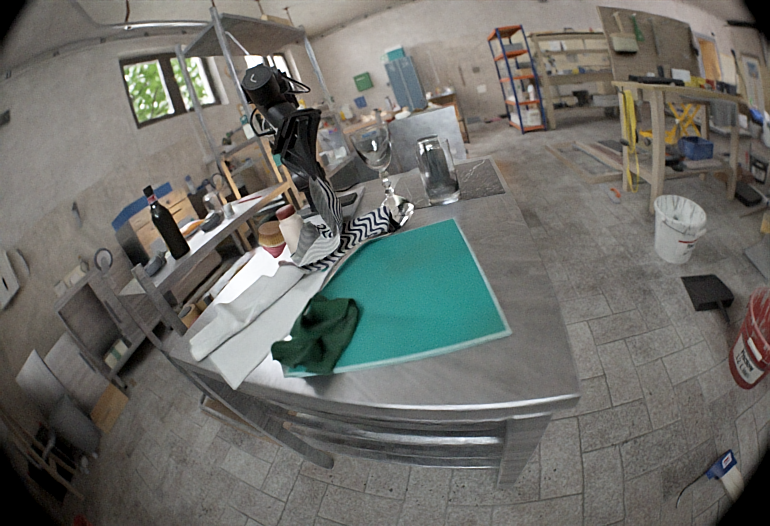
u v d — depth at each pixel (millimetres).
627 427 412
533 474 453
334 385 247
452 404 194
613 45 898
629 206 1197
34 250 779
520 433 205
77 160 1202
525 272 296
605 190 1409
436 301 304
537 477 440
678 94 621
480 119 5419
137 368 1383
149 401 1047
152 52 1871
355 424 639
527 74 2869
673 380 414
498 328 240
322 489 581
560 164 2042
